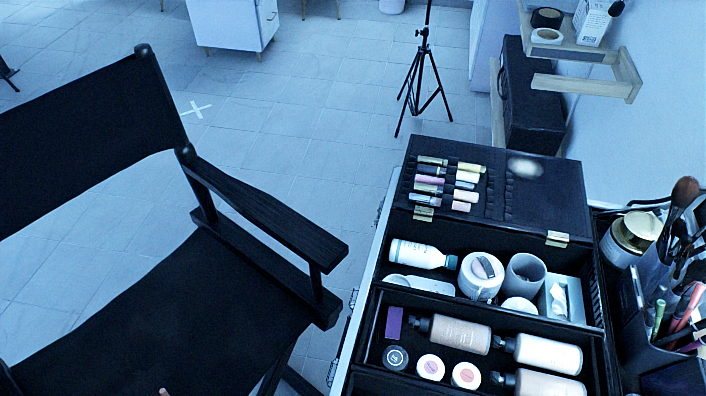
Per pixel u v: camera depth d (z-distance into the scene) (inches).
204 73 114.68
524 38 61.88
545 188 31.22
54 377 33.66
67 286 70.75
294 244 30.98
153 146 34.72
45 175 29.49
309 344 64.50
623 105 54.66
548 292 28.19
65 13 137.94
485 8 95.46
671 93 44.31
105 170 32.65
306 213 81.84
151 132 34.03
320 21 135.64
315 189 86.13
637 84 50.44
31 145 28.13
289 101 106.40
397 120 101.56
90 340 36.15
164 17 136.62
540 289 29.44
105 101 30.65
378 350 25.44
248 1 106.13
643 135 48.71
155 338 36.69
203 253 41.70
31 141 28.04
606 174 56.75
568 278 28.92
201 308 38.35
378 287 26.15
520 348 24.14
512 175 32.11
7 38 126.65
